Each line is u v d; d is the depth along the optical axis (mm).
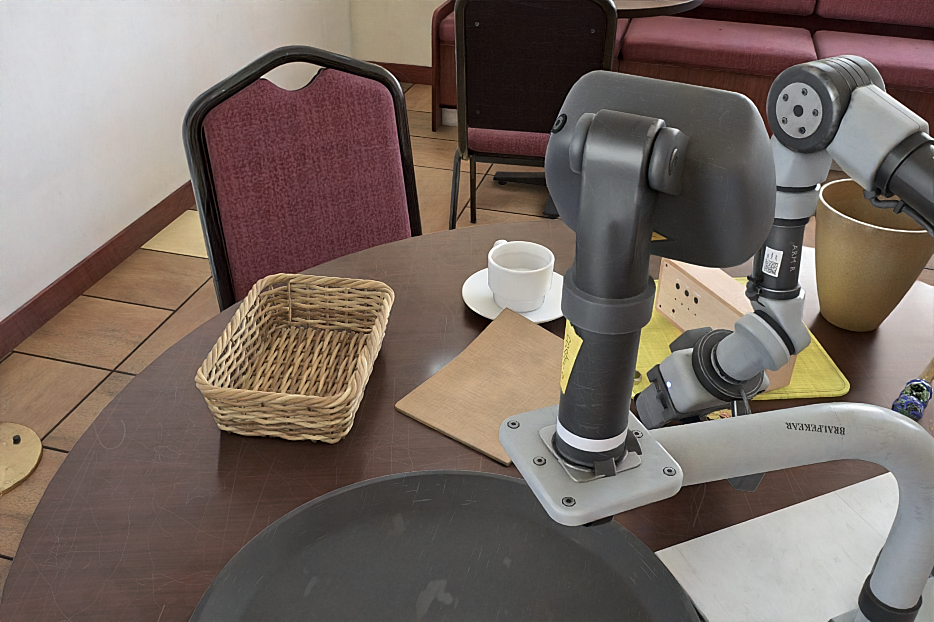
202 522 785
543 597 717
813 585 715
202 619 669
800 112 628
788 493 832
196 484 826
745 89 3370
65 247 2469
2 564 1688
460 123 2345
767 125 3419
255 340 990
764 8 3578
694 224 328
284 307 1041
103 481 826
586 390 331
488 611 704
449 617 699
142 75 2692
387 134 1518
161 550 755
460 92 2278
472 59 2210
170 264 2715
